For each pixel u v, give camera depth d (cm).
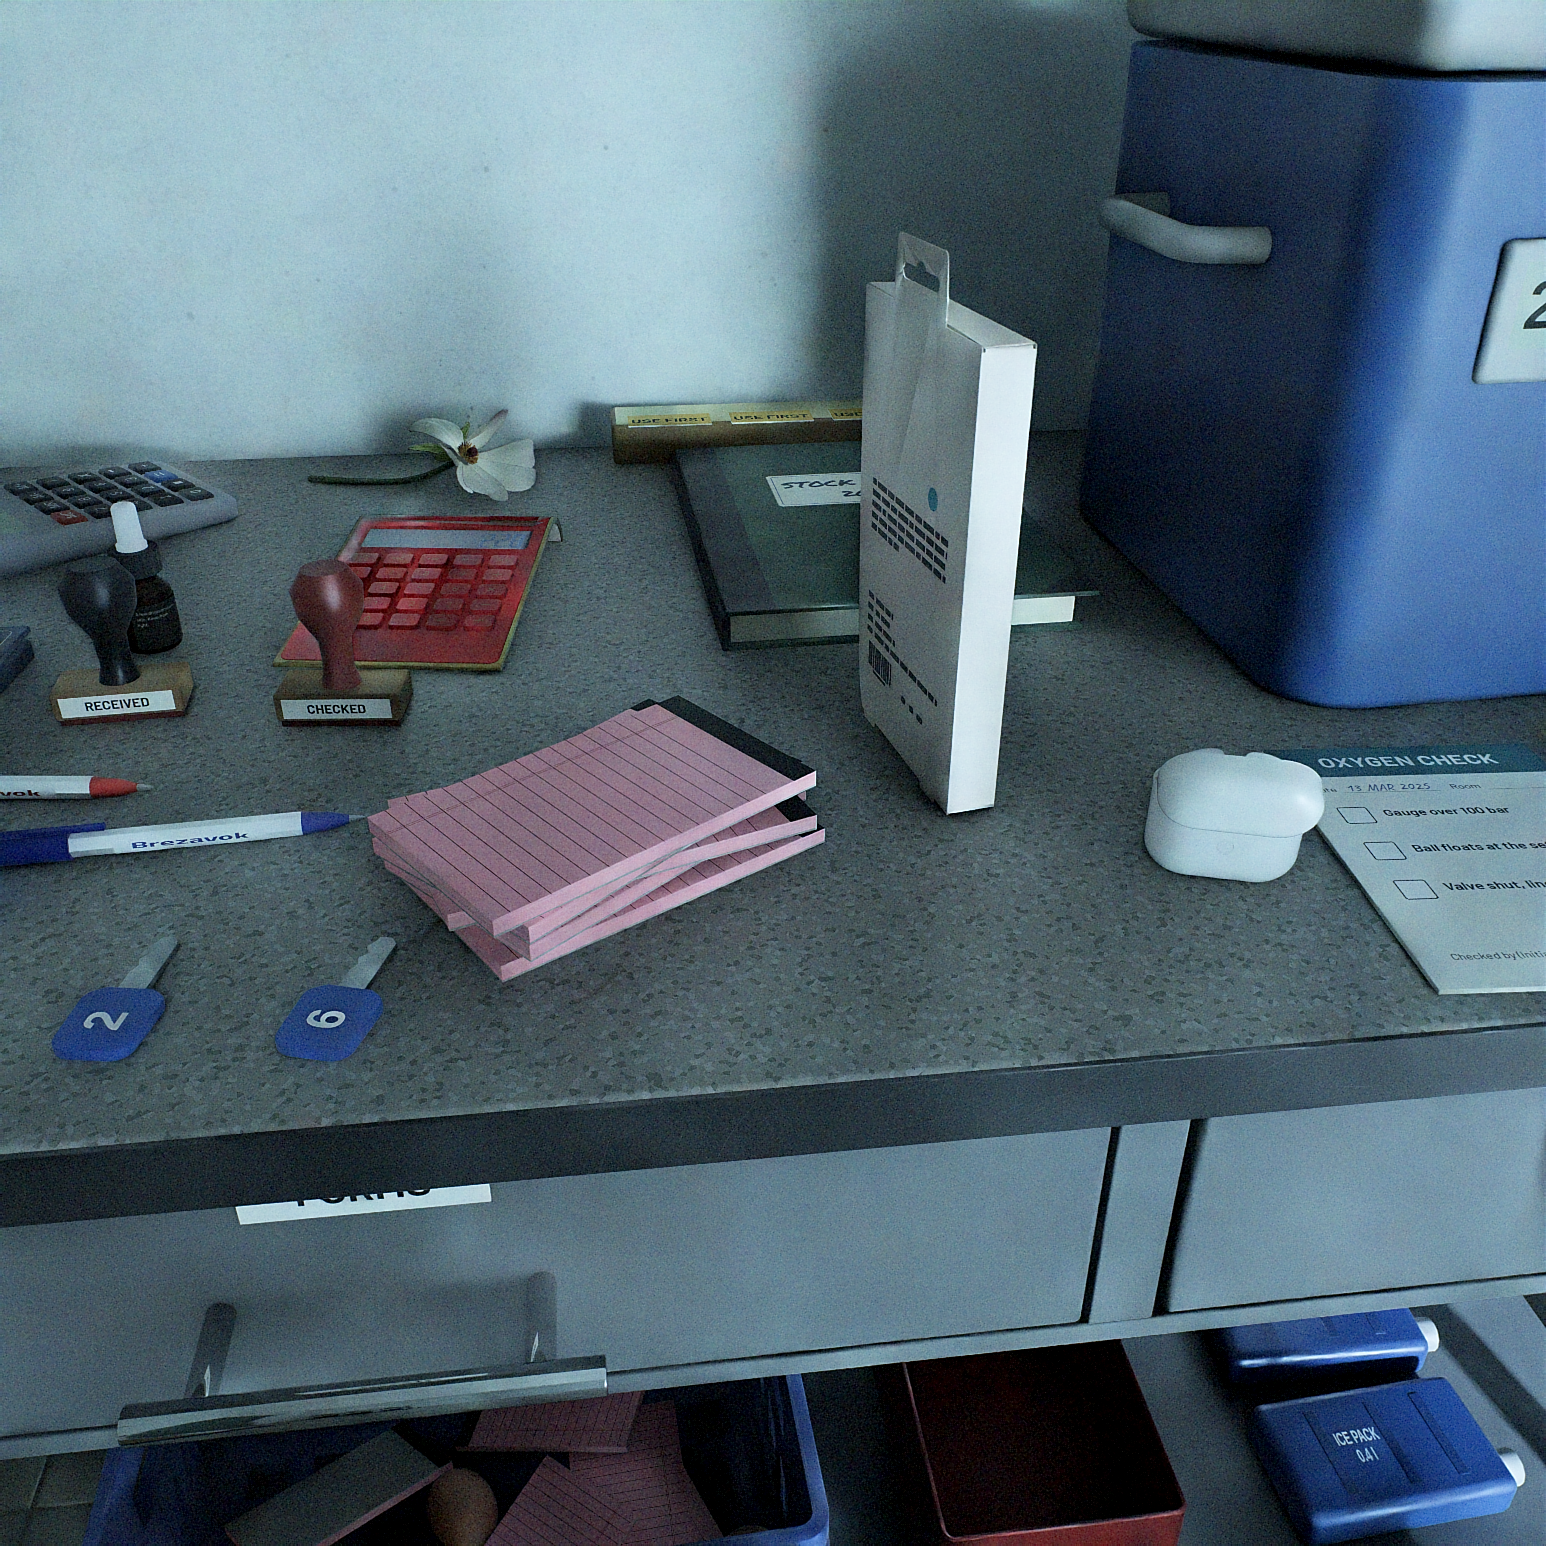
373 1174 38.4
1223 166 59.1
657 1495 93.2
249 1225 42.9
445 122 81.2
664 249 86.1
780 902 46.4
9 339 84.0
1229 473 60.7
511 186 83.3
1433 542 54.5
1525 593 56.4
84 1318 44.0
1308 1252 49.8
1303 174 53.1
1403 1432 96.9
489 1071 39.3
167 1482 87.7
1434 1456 95.3
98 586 54.4
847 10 80.9
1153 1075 40.2
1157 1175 47.1
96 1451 125.3
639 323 88.1
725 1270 46.5
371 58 79.1
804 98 82.9
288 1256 43.8
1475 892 46.6
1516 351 50.7
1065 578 65.7
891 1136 40.1
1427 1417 97.8
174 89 78.7
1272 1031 40.8
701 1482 95.2
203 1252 43.2
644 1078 39.1
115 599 54.8
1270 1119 46.2
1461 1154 48.2
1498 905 46.0
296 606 54.5
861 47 81.9
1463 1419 97.8
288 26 77.9
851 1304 48.1
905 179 85.8
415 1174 38.6
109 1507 77.7
